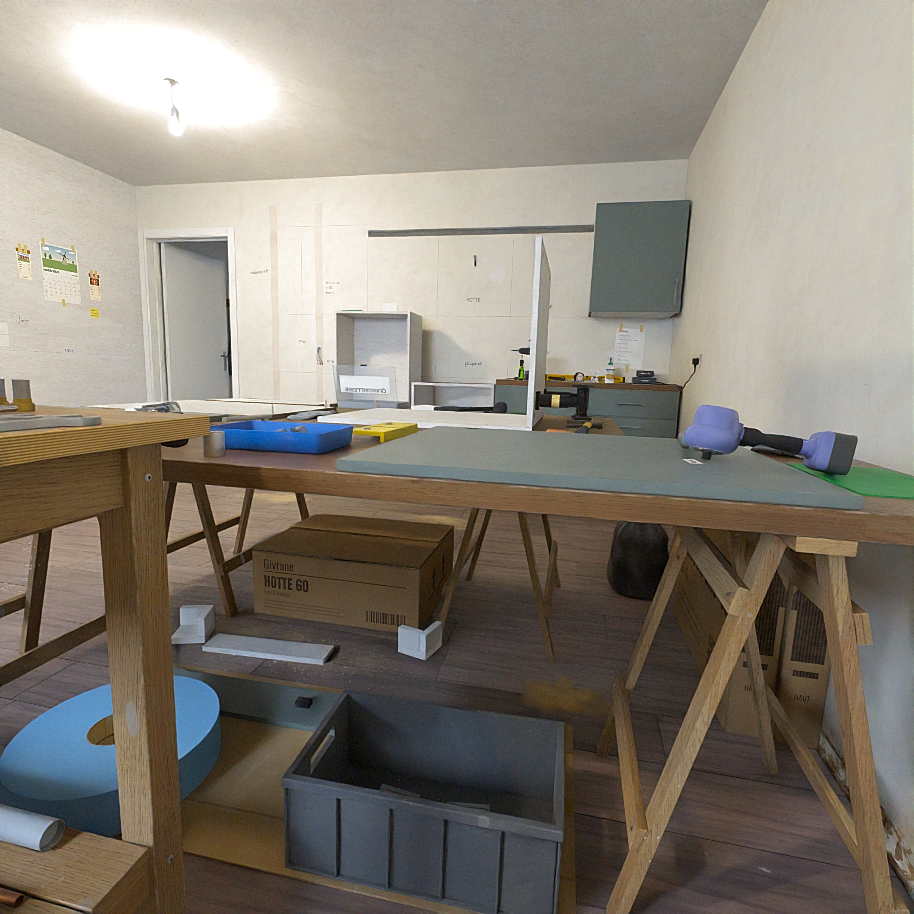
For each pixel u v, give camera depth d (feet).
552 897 2.869
